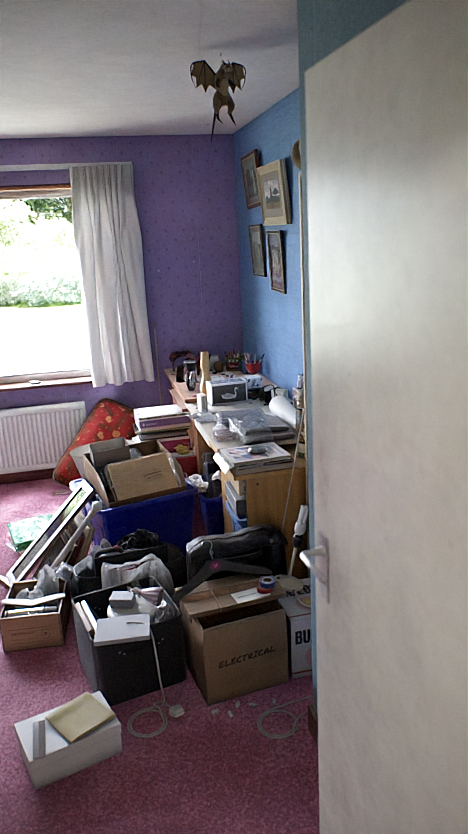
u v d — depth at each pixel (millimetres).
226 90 2600
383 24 960
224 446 3097
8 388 4689
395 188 985
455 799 1019
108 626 2449
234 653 2428
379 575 1201
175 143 4576
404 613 1120
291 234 3629
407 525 1074
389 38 949
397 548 1118
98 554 3013
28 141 4357
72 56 2524
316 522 1496
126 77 2897
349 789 1485
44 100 3260
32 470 4817
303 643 2544
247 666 2463
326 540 1436
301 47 1704
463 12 780
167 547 3037
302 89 1731
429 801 1106
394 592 1148
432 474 979
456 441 907
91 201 4418
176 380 4430
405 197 961
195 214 4727
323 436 1393
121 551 3046
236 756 2201
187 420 4206
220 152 4661
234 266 4885
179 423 4195
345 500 1316
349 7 1401
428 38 856
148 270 4747
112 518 3301
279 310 4010
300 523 2669
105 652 2402
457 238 849
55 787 2104
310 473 2023
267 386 4169
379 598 1212
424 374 968
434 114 864
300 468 2911
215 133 4593
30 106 3380
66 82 2924
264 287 4284
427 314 941
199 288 4865
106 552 3023
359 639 1328
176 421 4186
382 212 1033
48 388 4788
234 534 2791
